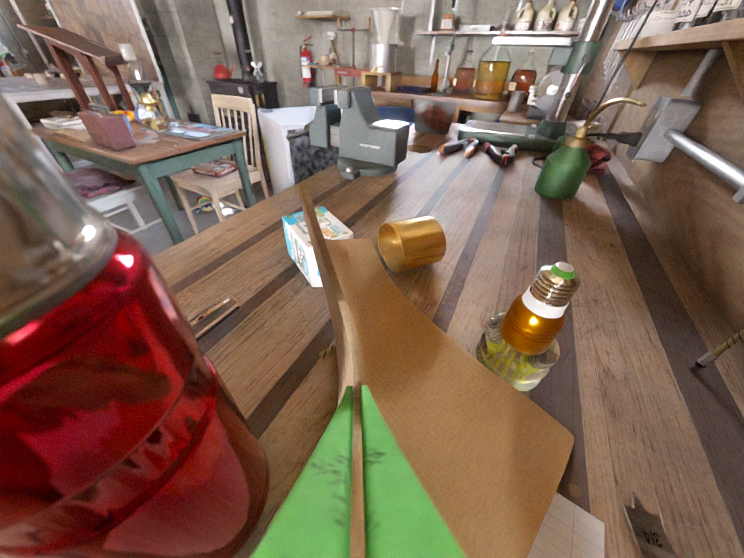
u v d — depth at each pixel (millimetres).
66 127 1512
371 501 74
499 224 475
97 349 61
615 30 1424
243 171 1721
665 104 511
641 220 499
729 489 188
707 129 454
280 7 2914
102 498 76
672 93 611
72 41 2075
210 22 3268
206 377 111
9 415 51
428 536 64
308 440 206
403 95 2257
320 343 275
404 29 2513
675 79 620
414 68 2643
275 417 219
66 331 56
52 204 58
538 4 2047
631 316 313
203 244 407
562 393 239
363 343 258
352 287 282
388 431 106
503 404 222
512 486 183
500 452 198
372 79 2470
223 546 139
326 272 147
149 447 82
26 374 51
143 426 76
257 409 223
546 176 557
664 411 229
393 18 2135
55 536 75
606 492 186
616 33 1376
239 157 1664
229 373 247
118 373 66
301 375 247
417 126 1000
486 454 197
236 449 129
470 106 2121
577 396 238
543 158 776
